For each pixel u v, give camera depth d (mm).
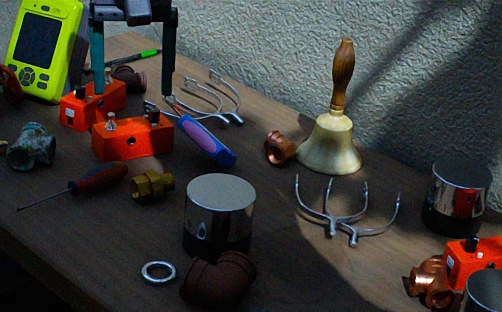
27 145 1017
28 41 1160
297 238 966
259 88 1294
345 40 1041
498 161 1059
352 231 970
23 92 1164
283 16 1220
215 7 1303
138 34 1401
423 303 889
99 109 1132
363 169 1108
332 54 1183
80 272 877
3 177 1010
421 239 987
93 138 1066
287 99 1264
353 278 914
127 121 1078
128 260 903
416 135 1131
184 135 1136
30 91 1157
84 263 890
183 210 991
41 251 899
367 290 899
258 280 896
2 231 937
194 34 1351
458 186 962
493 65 1023
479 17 1015
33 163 1017
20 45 1164
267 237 962
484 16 1010
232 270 847
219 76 1233
